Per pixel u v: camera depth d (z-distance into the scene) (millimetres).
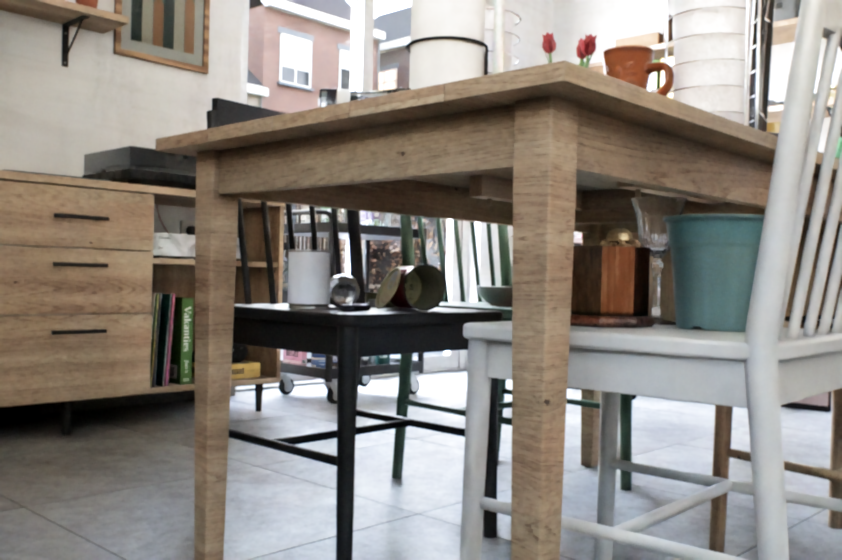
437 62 1338
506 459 2424
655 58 4545
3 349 2438
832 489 1806
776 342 930
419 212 1826
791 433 2963
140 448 2454
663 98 1032
